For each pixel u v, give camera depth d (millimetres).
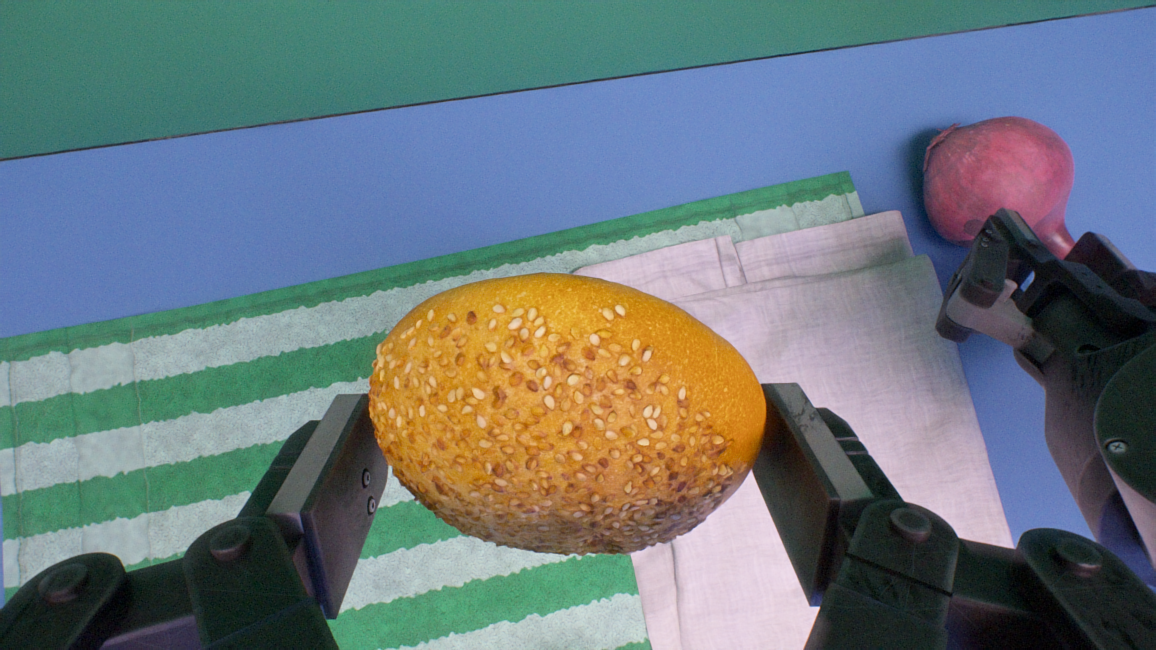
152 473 353
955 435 340
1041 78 414
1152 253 392
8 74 321
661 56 394
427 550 348
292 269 380
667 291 374
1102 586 78
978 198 335
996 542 328
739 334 365
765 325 365
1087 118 409
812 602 104
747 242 381
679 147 400
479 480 102
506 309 99
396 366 106
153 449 356
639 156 398
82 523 348
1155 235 394
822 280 374
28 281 376
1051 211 334
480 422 98
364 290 376
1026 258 270
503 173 394
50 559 344
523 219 389
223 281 378
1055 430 217
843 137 403
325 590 101
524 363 96
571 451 97
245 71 347
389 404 108
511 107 403
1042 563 82
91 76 332
